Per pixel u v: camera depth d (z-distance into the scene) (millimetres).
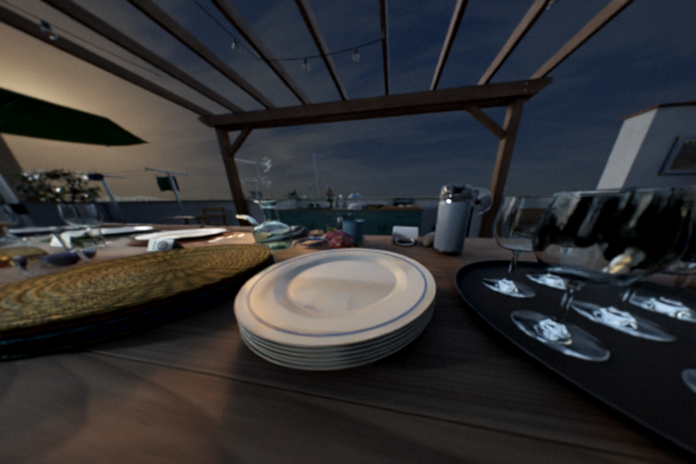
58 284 216
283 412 110
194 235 720
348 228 556
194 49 1273
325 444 95
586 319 192
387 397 118
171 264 289
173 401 116
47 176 2508
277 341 120
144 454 91
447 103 1768
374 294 205
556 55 1417
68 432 100
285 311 162
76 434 99
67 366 142
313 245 561
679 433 96
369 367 140
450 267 362
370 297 198
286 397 118
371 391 122
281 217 2242
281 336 126
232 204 2845
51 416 108
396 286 224
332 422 104
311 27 1121
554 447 93
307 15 1050
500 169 1890
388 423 104
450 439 96
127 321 175
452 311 212
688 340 161
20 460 89
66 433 100
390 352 136
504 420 105
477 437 97
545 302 225
